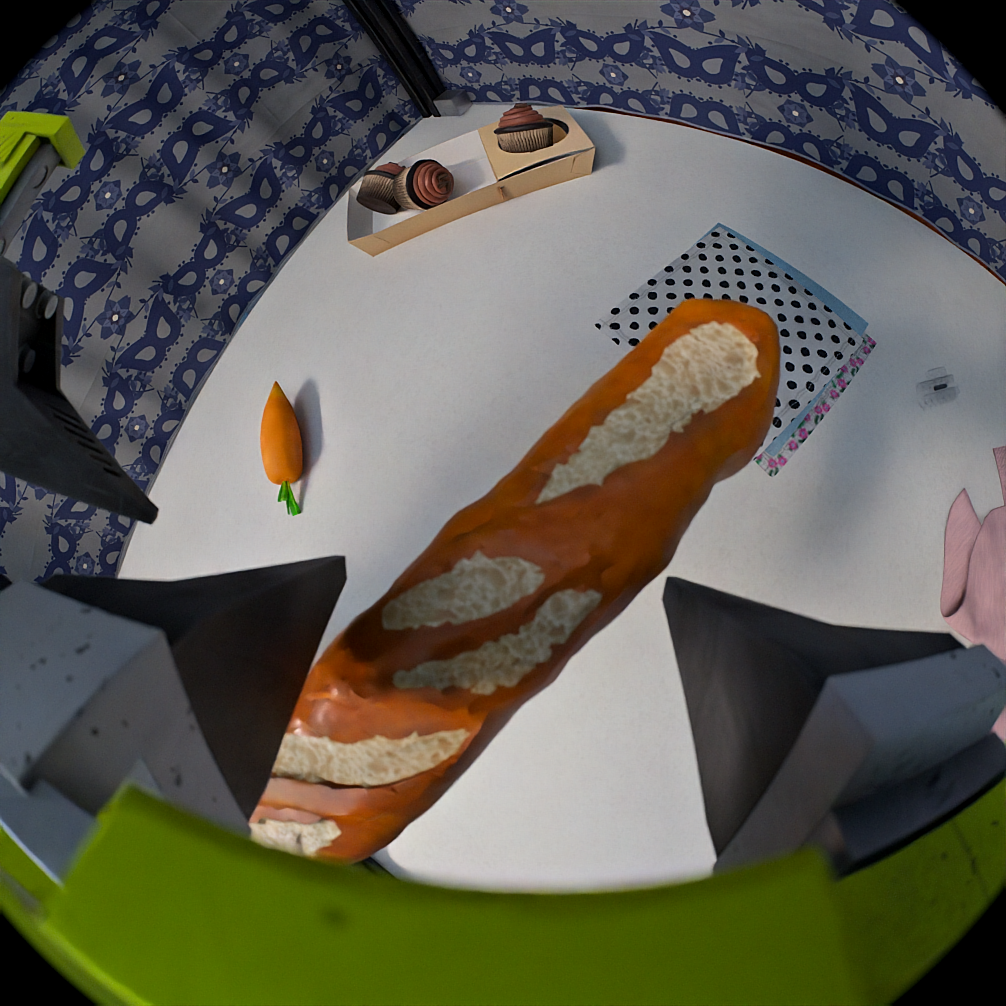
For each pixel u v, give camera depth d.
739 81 0.284
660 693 0.284
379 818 0.080
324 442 0.433
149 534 0.520
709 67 0.287
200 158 0.360
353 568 0.387
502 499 0.092
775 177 0.340
